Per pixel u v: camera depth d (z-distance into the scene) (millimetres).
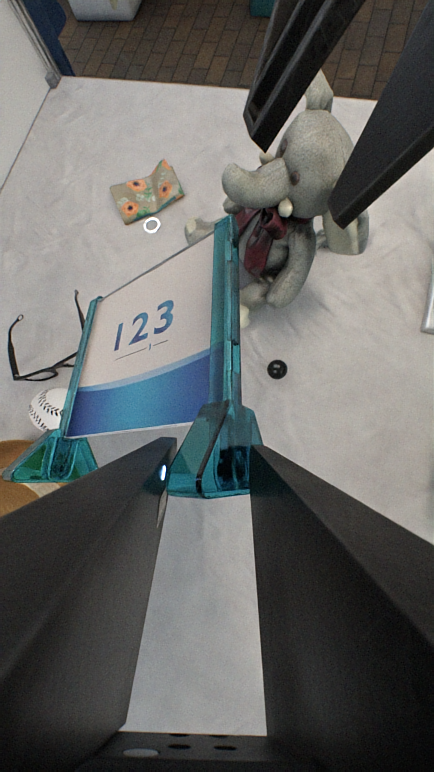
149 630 358
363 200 62
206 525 373
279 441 380
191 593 360
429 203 413
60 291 471
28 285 482
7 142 519
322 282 413
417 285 394
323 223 303
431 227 406
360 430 369
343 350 391
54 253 487
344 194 65
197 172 478
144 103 524
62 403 368
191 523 376
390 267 403
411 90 56
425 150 53
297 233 326
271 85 52
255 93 53
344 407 377
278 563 58
